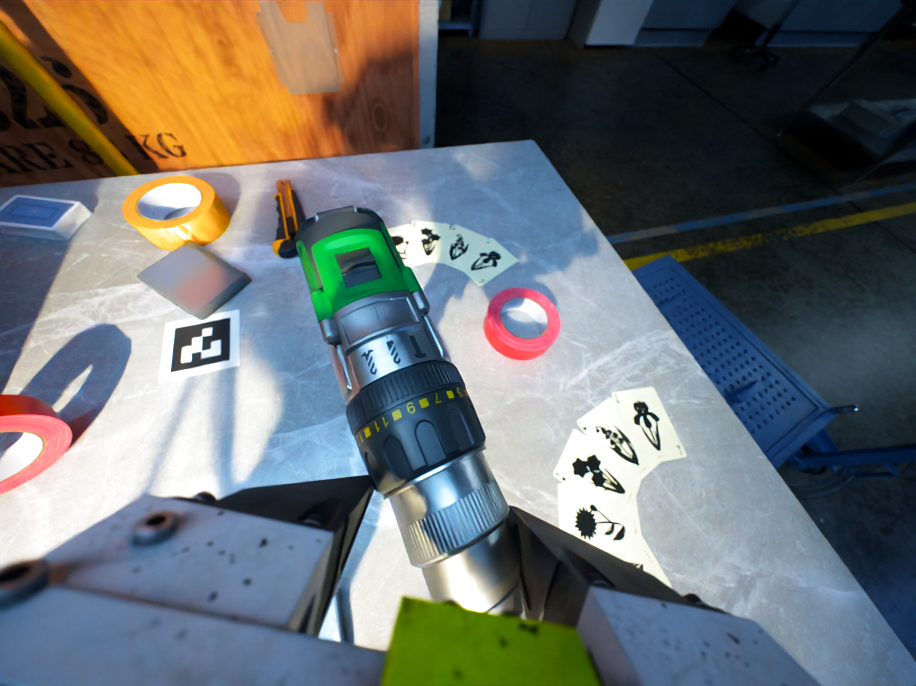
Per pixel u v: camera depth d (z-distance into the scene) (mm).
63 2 392
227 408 316
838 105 2225
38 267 373
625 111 2276
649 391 371
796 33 3346
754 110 2512
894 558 970
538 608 85
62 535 254
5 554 245
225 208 435
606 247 488
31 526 255
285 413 319
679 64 2843
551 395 357
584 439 335
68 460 280
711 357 1061
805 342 1366
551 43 2784
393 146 695
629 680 51
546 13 2640
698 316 1145
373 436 111
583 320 414
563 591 77
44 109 467
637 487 316
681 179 1906
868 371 1321
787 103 2651
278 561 54
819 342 1374
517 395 353
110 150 479
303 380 337
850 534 992
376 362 118
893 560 967
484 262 446
